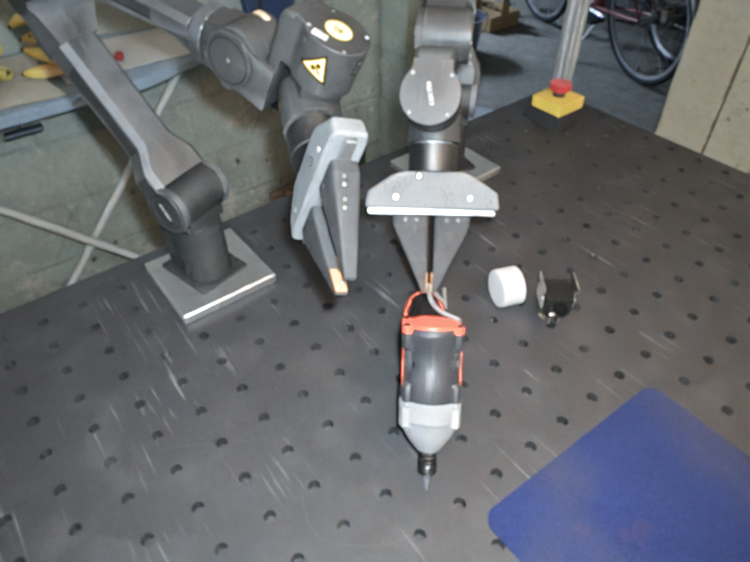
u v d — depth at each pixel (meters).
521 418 0.646
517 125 1.142
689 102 1.271
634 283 0.804
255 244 0.880
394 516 0.566
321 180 0.479
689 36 1.217
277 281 0.819
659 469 0.596
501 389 0.676
